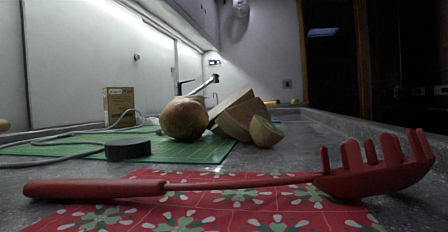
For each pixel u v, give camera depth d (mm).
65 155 309
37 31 566
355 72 4542
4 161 291
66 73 660
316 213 123
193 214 133
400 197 131
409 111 1300
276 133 298
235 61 2115
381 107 1664
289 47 1991
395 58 1424
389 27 1468
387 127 242
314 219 116
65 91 655
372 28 1722
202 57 2188
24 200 157
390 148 111
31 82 547
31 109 547
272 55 2031
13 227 120
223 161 261
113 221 125
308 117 739
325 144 312
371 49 1775
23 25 540
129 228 117
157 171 229
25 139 513
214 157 273
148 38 1225
